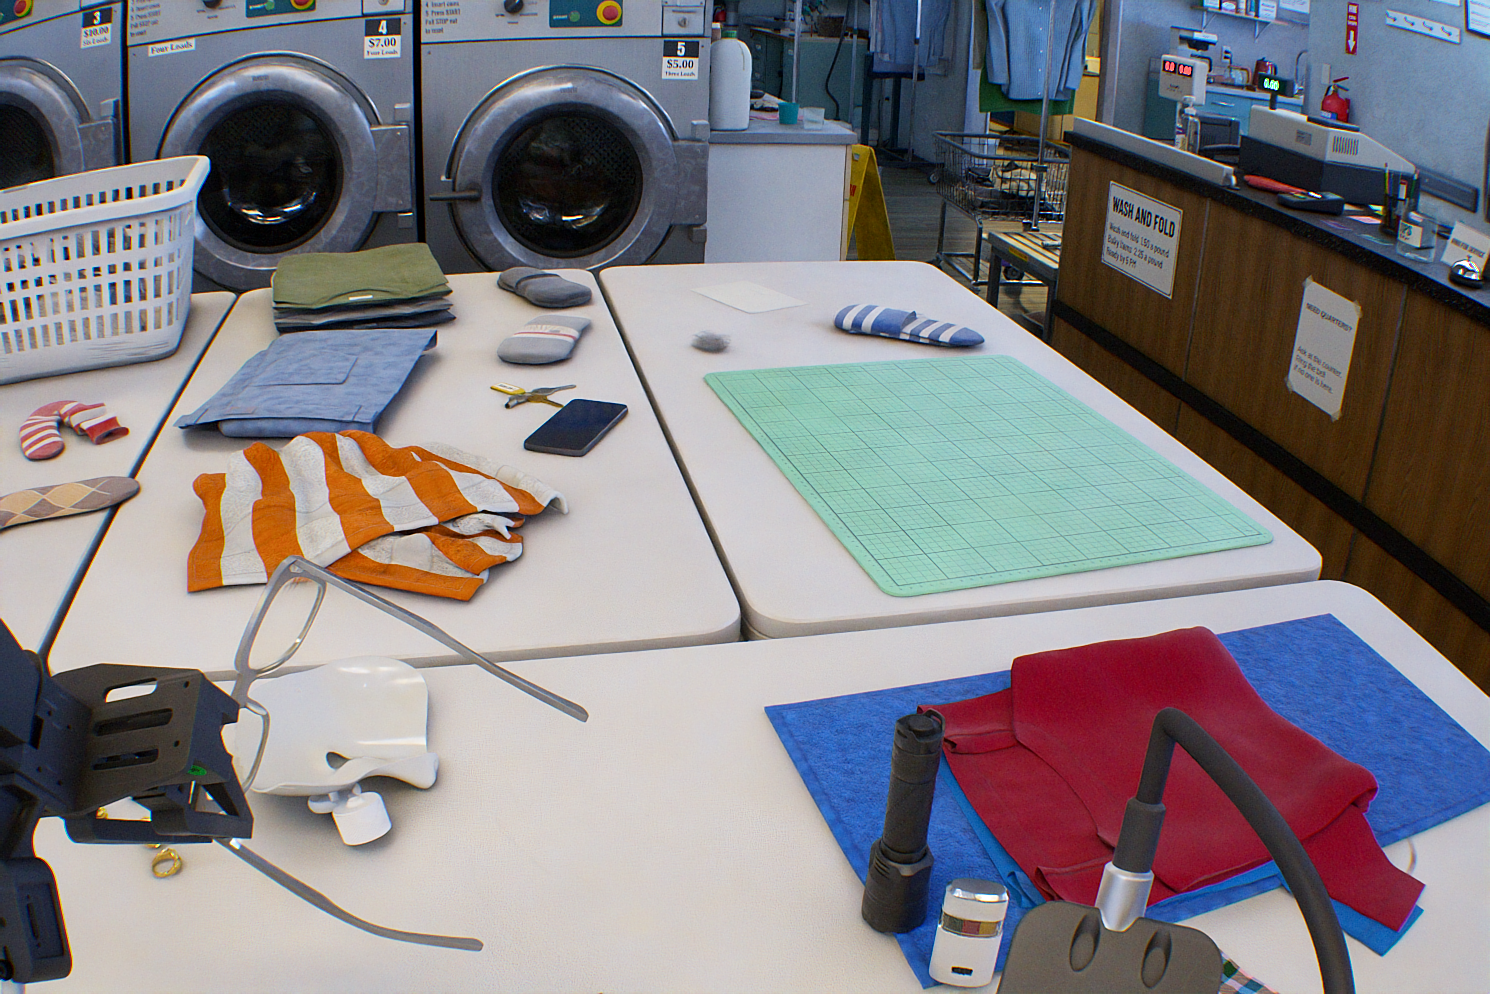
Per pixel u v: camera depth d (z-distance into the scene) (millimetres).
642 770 823
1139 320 3440
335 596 1017
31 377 1515
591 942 672
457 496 1129
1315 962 650
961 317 1862
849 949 675
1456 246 2320
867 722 877
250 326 1733
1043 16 4536
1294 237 2670
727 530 1161
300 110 2681
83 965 600
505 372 1554
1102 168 3550
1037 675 873
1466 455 2158
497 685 908
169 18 2503
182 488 1205
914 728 632
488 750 834
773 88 10032
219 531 1088
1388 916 675
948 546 1139
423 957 650
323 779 774
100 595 994
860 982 651
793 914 701
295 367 1472
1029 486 1273
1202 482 1313
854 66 8679
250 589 1020
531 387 1504
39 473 1230
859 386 1536
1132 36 7457
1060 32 4553
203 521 1104
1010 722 863
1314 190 2926
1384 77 5161
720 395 1487
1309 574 1133
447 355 1613
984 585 1079
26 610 960
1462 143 4684
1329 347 2588
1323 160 2885
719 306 1860
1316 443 2674
